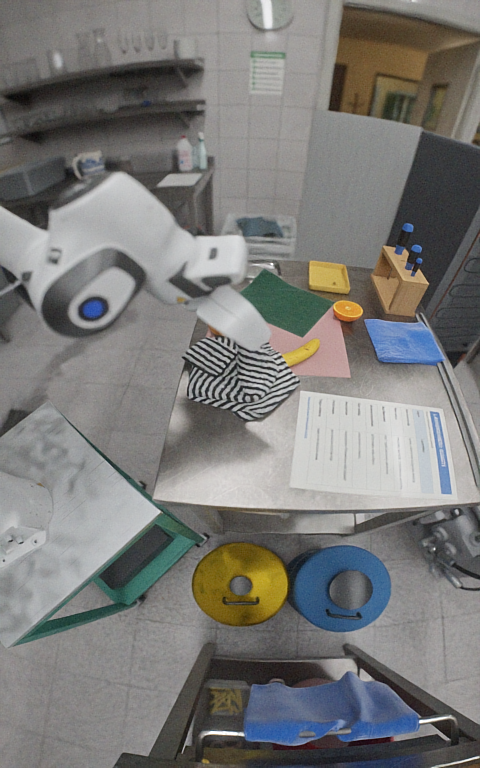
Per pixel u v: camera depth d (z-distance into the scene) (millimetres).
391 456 509
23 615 346
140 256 271
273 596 744
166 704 694
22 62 1098
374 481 479
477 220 864
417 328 717
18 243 267
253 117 1568
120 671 761
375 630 898
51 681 691
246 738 254
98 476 529
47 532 444
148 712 666
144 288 330
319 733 260
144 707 678
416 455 510
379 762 208
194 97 1446
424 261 1183
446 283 1124
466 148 766
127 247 256
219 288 378
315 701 356
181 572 1047
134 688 723
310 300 783
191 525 1178
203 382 564
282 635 897
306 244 1747
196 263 320
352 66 3679
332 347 675
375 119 992
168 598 974
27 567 402
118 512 488
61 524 462
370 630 900
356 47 3362
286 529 1010
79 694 676
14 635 321
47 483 509
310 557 821
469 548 770
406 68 3550
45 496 477
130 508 495
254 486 471
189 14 987
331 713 314
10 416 1457
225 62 1249
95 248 239
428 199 1045
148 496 1062
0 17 840
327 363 644
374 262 1556
